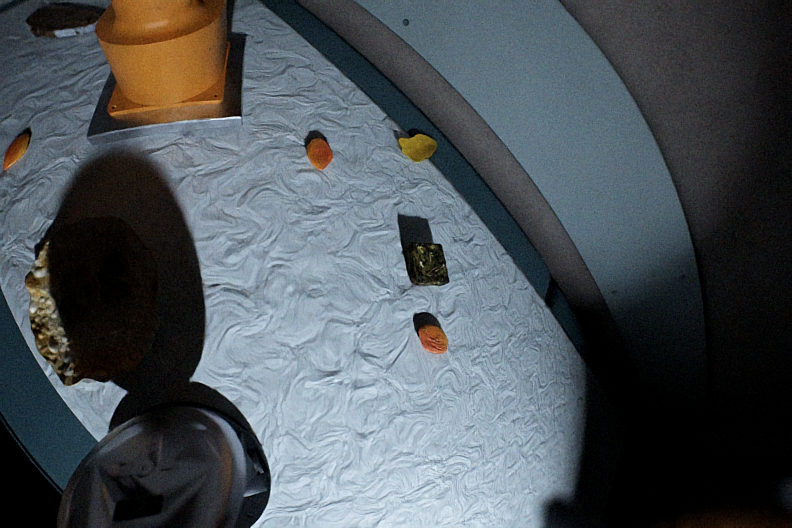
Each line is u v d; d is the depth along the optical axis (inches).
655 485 21.53
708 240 8.73
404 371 8.81
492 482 8.97
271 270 7.47
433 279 9.99
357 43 14.37
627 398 22.46
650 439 23.93
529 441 10.98
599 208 12.51
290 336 7.17
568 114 10.35
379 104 12.62
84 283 3.75
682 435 18.31
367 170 10.76
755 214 5.93
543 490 10.41
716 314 10.08
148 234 5.44
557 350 14.61
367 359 8.25
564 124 10.84
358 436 7.11
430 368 9.41
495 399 10.62
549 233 16.55
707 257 9.19
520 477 9.88
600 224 13.07
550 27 7.89
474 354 10.78
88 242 4.00
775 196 4.68
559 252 17.01
